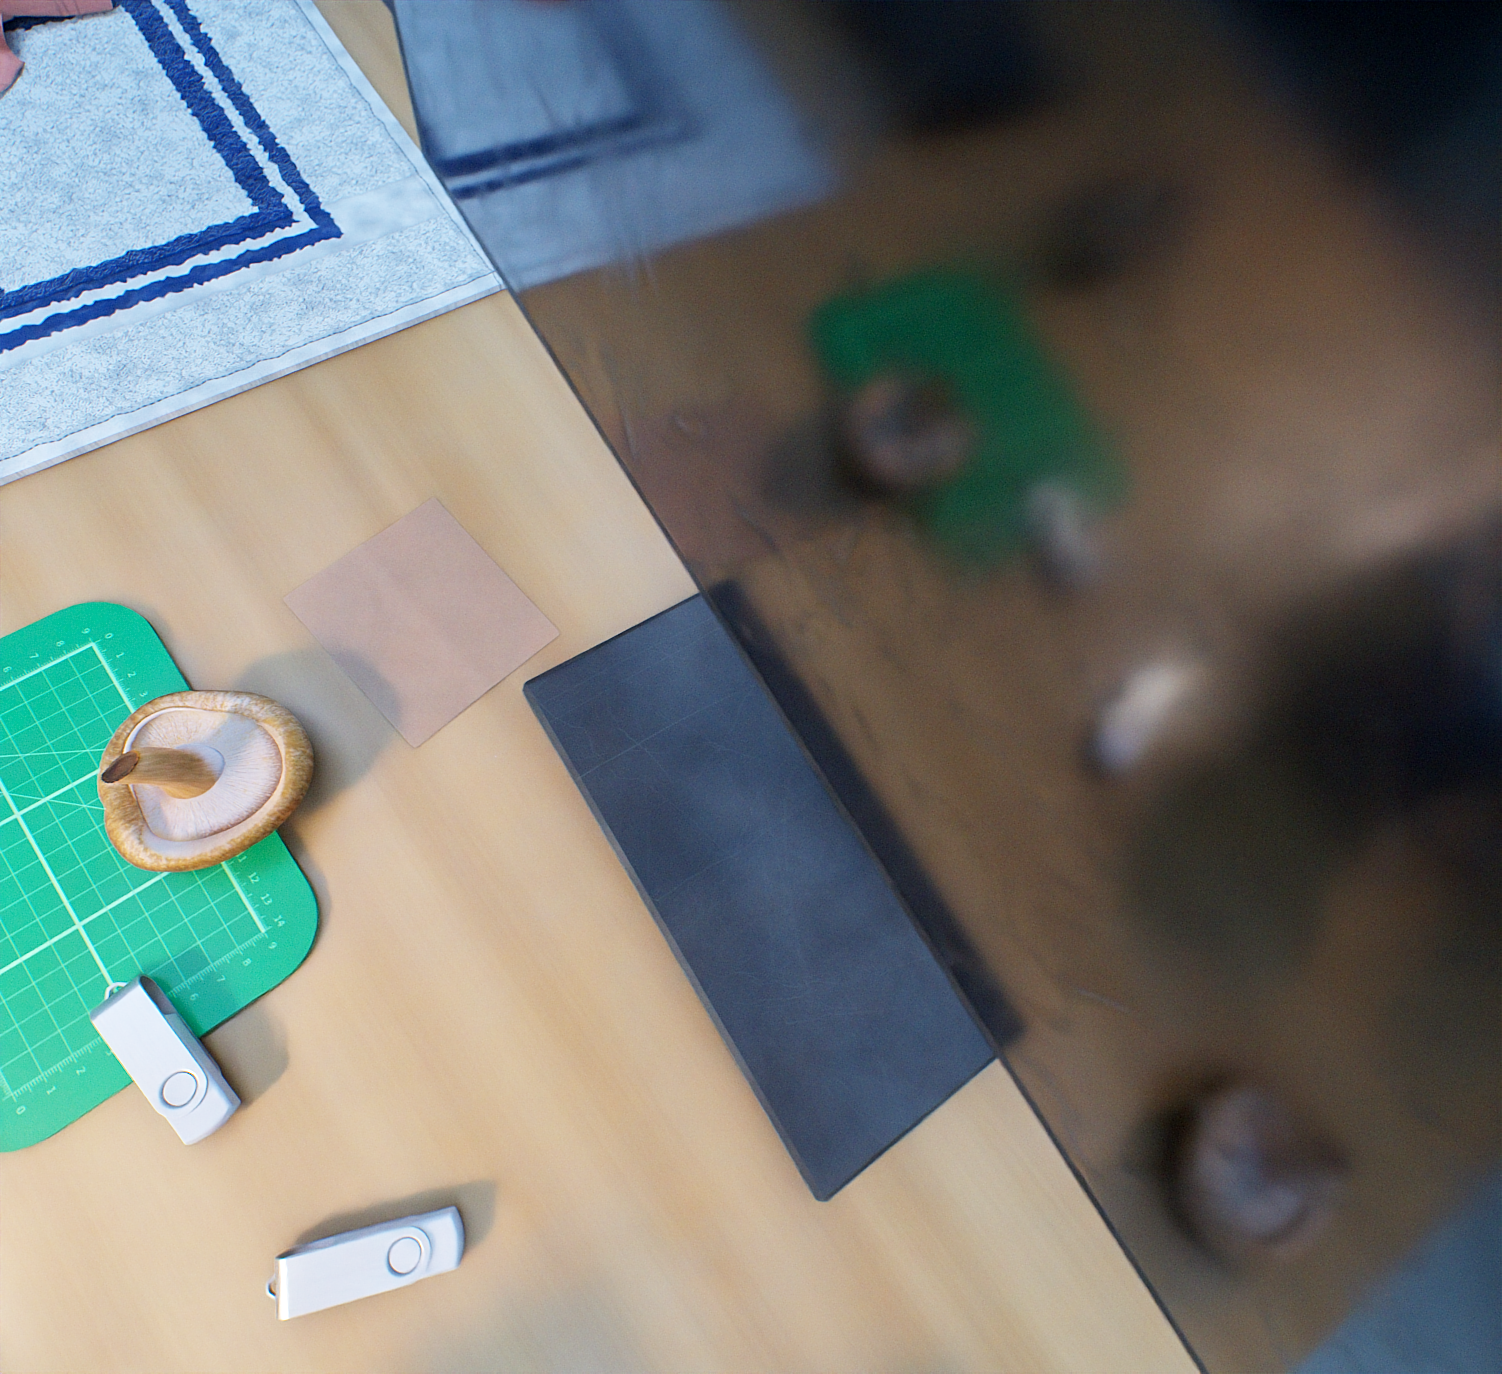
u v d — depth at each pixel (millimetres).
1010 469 111
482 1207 287
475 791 331
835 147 110
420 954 309
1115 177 80
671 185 152
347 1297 262
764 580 203
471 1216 285
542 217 215
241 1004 290
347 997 300
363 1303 272
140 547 337
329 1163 283
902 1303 301
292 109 417
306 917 302
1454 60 56
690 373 183
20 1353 253
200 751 291
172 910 295
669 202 155
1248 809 104
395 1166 286
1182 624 99
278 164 404
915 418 123
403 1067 296
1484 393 63
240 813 292
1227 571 90
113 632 322
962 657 143
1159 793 117
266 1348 264
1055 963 168
